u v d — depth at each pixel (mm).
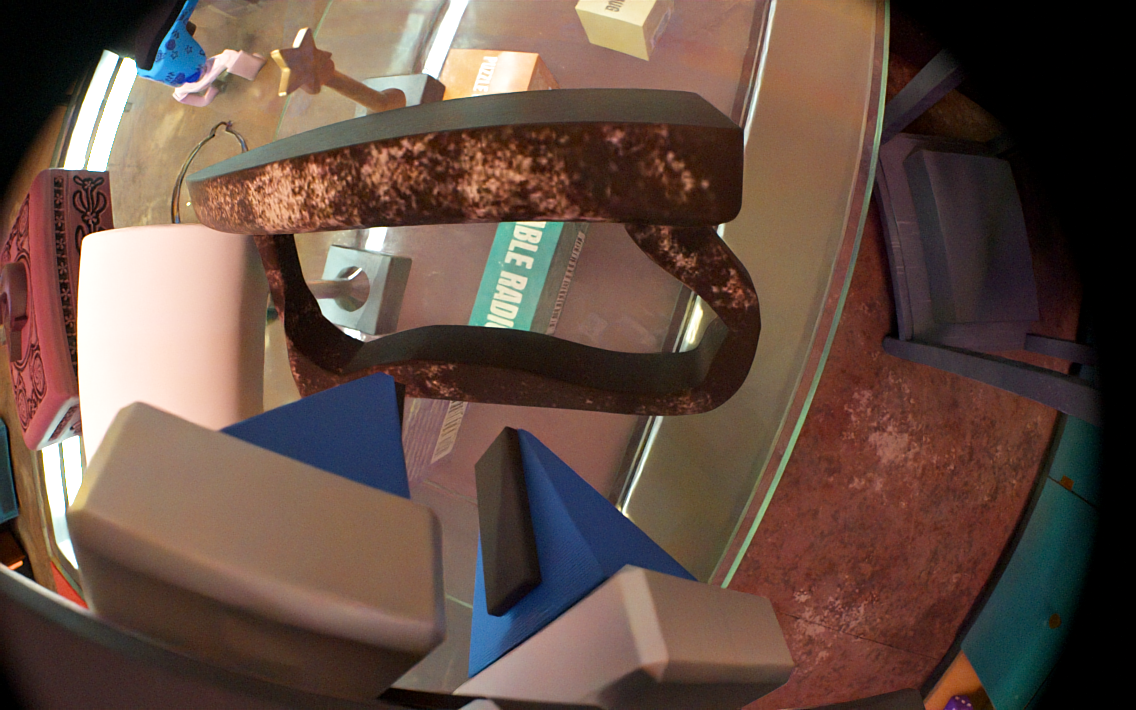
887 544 1010
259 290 164
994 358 483
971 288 628
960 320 651
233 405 161
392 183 79
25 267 168
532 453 67
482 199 77
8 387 2189
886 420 955
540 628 53
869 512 1010
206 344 144
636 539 59
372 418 51
